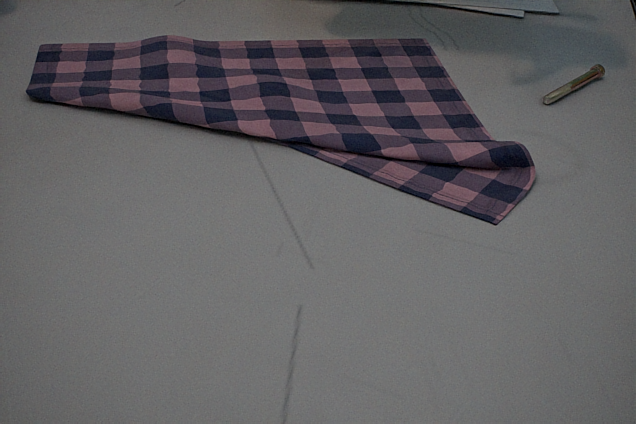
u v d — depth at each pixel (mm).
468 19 753
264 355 409
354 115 596
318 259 470
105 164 537
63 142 556
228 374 398
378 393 393
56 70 636
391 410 385
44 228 481
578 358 416
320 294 447
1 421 367
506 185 537
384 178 536
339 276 460
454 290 454
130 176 527
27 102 597
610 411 389
